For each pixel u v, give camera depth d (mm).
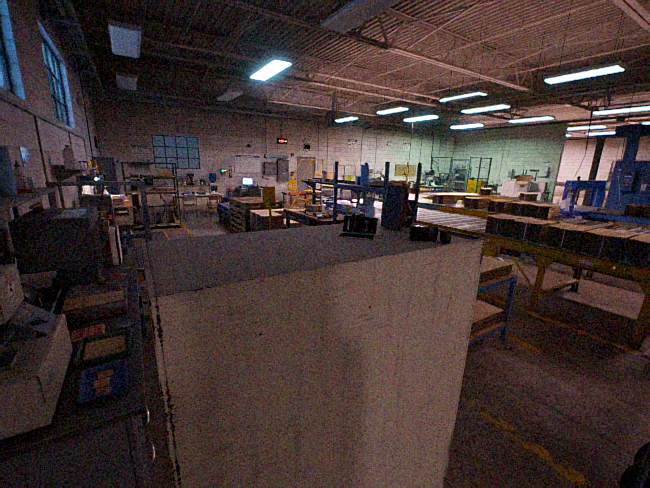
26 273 1918
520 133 16100
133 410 1042
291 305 695
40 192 1996
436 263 945
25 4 3408
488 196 10603
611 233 3328
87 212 2226
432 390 1107
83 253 2052
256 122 12636
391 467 1081
